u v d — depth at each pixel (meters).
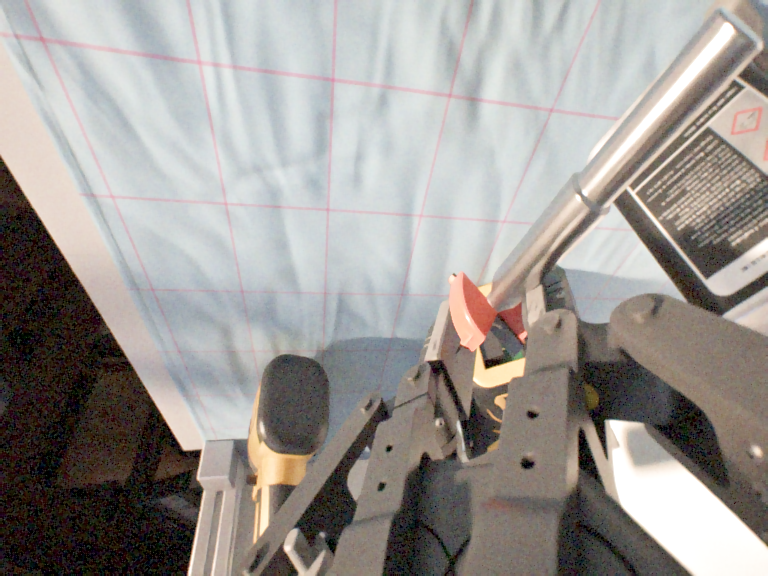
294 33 0.152
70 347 0.979
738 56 0.056
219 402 0.348
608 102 0.188
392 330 0.302
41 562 0.902
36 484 0.879
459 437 0.108
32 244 0.839
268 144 0.183
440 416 0.104
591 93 0.184
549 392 0.062
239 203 0.204
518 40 0.163
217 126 0.174
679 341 0.060
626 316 0.071
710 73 0.059
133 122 0.168
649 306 0.067
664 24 0.166
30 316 1.445
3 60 0.149
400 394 0.104
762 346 0.051
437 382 0.106
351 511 0.098
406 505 0.066
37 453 0.874
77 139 0.170
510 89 0.178
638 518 0.450
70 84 0.155
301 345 0.301
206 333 0.276
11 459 0.808
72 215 0.200
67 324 1.012
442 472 0.073
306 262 0.240
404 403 0.099
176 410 0.355
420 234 0.235
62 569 0.981
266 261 0.235
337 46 0.157
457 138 0.192
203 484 0.388
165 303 0.250
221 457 0.392
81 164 0.178
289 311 0.270
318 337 0.296
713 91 0.060
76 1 0.137
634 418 0.074
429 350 0.116
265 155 0.186
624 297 0.310
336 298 0.267
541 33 0.162
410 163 0.199
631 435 0.461
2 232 0.838
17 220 0.865
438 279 0.266
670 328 0.063
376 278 0.258
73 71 0.152
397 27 0.154
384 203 0.215
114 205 0.195
